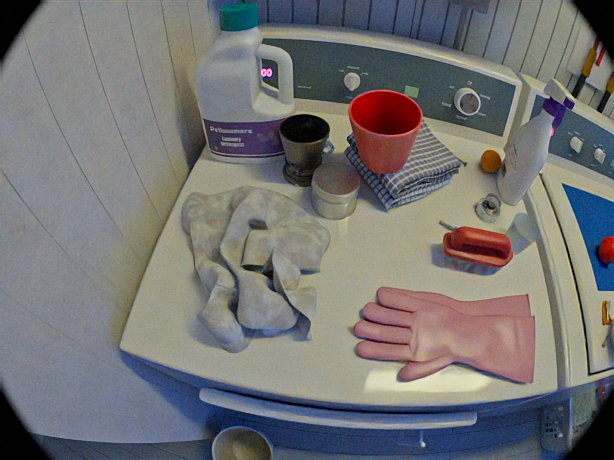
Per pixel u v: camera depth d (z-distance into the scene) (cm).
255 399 44.2
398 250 46.8
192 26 47.9
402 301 40.2
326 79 61.7
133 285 45.1
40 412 20.5
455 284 43.4
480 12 51.3
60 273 27.7
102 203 35.3
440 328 37.8
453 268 45.0
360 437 102.2
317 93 63.9
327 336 38.9
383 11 62.1
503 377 34.2
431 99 60.5
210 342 37.7
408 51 55.1
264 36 57.1
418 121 40.4
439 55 54.4
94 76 27.9
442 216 51.0
